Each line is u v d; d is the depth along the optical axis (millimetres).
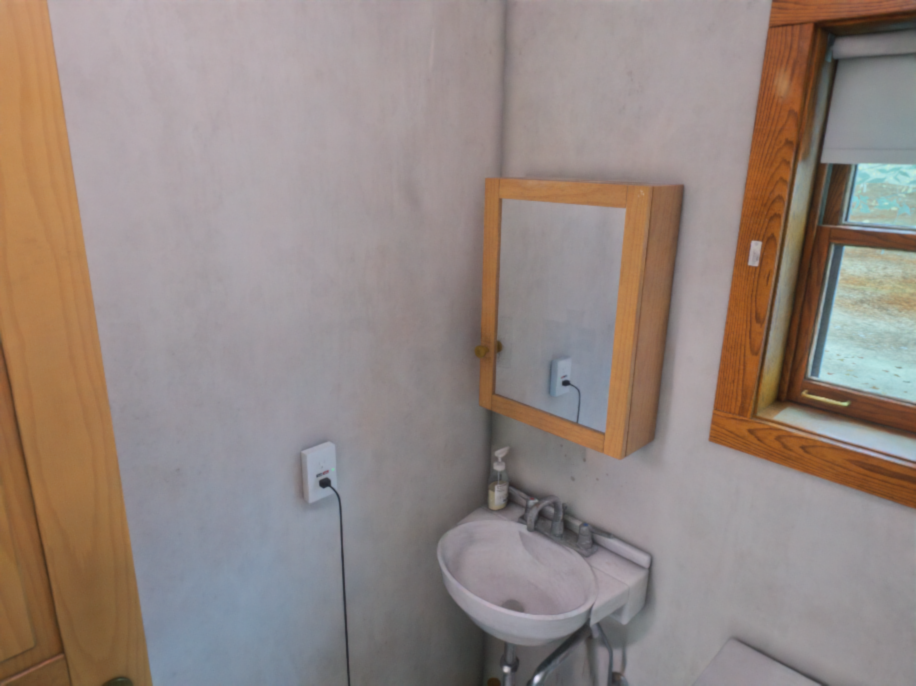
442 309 1587
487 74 1523
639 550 1543
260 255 1201
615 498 1576
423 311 1541
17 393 849
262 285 1218
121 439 1090
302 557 1436
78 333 886
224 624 1323
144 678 1074
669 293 1356
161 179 1045
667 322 1379
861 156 1137
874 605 1196
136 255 1043
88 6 922
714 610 1440
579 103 1433
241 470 1273
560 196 1339
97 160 973
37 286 839
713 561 1418
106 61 953
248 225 1171
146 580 1178
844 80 1135
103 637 1007
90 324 895
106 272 1016
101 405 929
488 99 1544
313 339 1329
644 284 1267
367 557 1587
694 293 1328
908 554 1139
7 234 803
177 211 1074
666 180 1323
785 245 1189
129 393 1082
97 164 974
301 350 1313
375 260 1402
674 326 1374
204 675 1315
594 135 1421
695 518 1429
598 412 1388
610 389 1345
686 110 1265
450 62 1433
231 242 1155
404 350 1524
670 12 1250
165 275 1083
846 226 1258
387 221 1402
